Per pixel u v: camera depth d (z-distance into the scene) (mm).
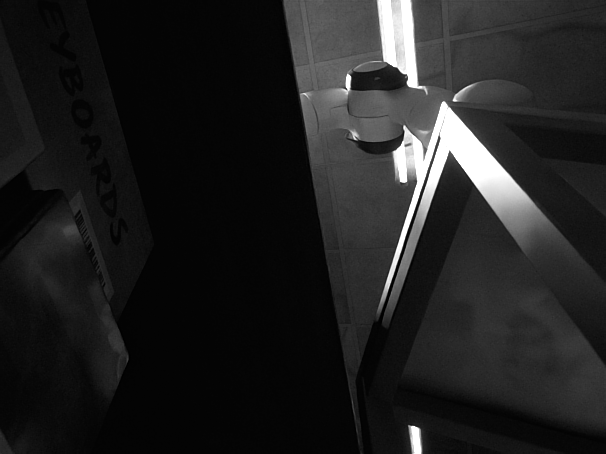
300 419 801
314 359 734
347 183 2516
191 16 573
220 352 799
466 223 416
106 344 360
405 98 919
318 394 763
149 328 835
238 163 635
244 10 548
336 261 2741
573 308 202
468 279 437
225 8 555
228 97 600
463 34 2044
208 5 560
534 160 285
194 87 611
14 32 359
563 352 435
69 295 325
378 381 489
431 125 783
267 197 642
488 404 487
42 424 278
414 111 868
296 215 638
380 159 2398
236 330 765
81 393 319
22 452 259
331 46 2253
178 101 627
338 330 693
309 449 825
